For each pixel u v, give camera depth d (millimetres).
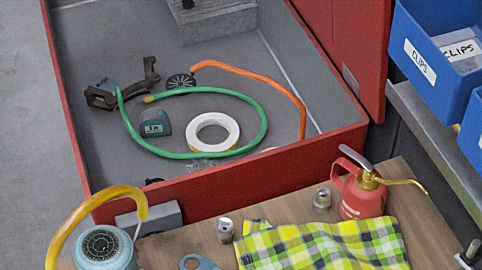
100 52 1724
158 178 1359
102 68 1679
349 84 1325
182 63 1690
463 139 706
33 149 2390
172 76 1652
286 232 1081
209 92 1613
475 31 864
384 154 1365
